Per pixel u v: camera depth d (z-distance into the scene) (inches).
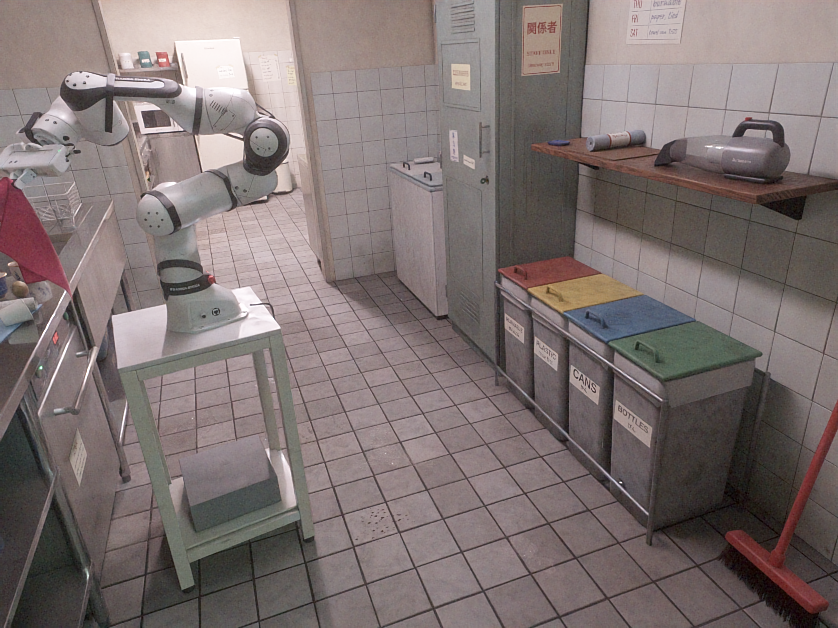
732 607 65.56
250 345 64.17
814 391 67.96
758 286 72.08
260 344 64.66
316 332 135.07
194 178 61.07
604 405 79.02
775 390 72.69
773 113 66.30
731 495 80.83
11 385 50.16
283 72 264.96
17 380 50.90
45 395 62.26
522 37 89.97
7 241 56.42
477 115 98.72
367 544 76.18
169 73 250.61
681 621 64.24
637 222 90.17
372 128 153.17
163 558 76.34
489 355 112.96
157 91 56.29
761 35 66.15
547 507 80.39
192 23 247.21
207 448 97.01
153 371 60.34
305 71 143.11
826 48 60.00
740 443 79.48
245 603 69.33
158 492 64.95
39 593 61.51
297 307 149.29
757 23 66.36
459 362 118.36
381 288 157.78
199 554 70.03
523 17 88.94
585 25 92.73
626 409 73.95
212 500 71.11
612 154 80.66
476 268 111.00
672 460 71.43
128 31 241.02
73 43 126.35
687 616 64.76
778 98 65.37
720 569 70.04
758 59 66.96
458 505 81.66
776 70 65.05
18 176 56.01
